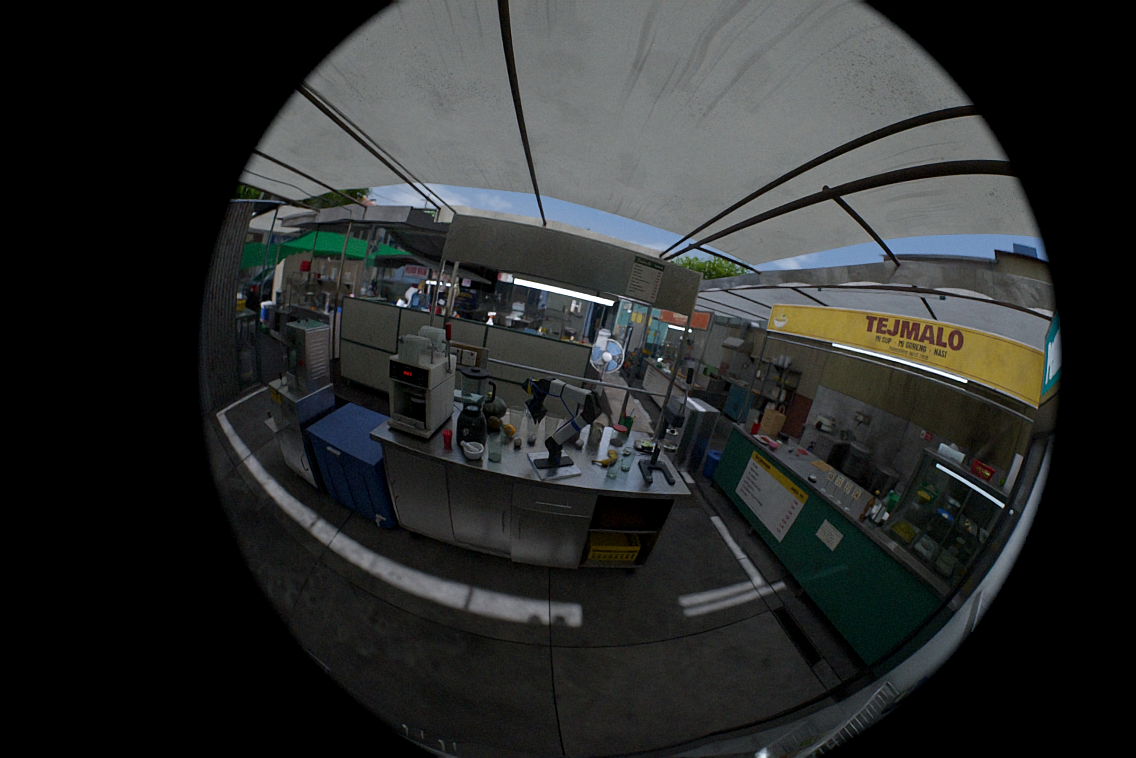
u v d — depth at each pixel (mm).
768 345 5744
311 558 393
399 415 979
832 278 1425
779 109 518
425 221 2737
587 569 1441
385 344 2297
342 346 2109
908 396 2329
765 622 1074
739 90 502
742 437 2566
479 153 1118
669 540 1897
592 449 1489
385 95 362
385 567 780
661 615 1161
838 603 903
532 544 1184
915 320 992
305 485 768
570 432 1148
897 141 329
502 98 669
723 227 1687
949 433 1530
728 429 5222
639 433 1977
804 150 671
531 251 1343
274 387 582
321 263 2373
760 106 542
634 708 499
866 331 1397
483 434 1182
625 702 535
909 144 295
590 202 1753
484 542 1172
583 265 1423
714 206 1429
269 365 1283
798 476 1730
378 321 2214
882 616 532
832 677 422
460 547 1241
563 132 946
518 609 983
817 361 4256
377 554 820
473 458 1026
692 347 9569
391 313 2245
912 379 2298
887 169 489
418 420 1014
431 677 324
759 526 1957
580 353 2837
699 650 898
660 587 1396
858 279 1216
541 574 1292
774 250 1750
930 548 558
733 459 2611
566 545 1225
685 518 2227
